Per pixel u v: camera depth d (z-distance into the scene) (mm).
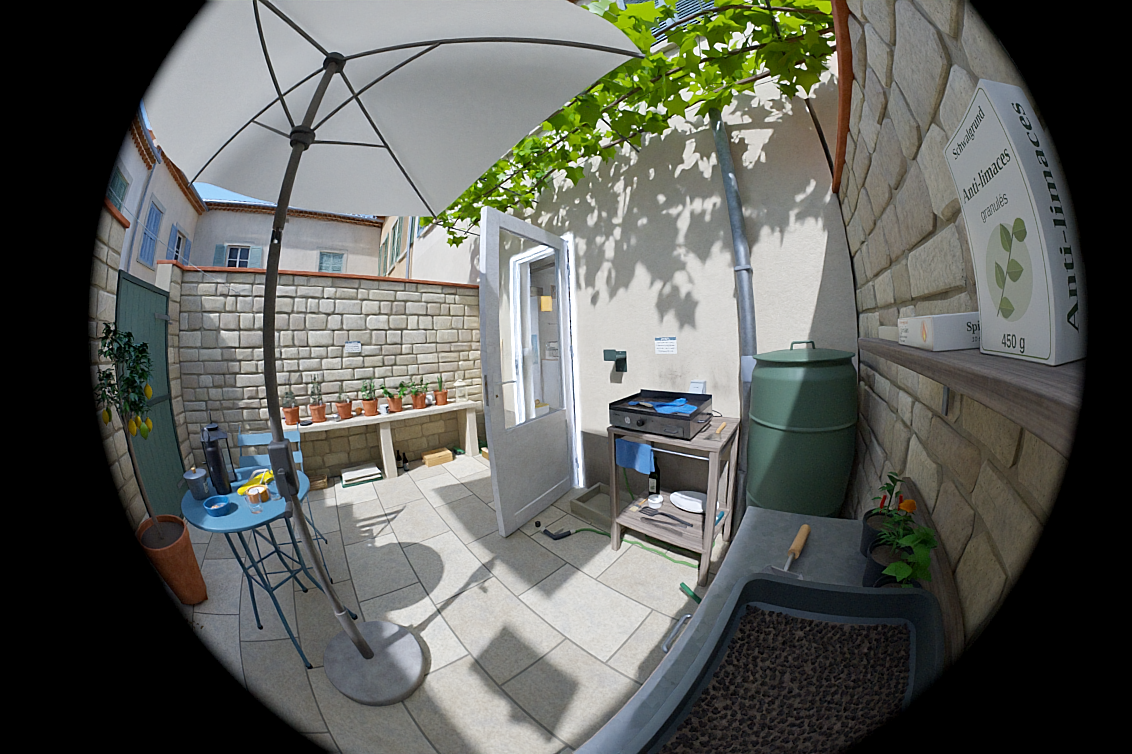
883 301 647
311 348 1948
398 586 960
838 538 389
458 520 1656
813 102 1055
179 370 893
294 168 544
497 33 593
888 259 565
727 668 158
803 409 817
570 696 514
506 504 1545
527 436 1788
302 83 557
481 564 1249
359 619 669
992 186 62
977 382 74
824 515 743
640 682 564
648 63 1055
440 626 780
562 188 2371
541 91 770
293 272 1807
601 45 626
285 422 1568
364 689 312
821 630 158
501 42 628
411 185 1323
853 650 107
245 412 1397
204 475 385
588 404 2160
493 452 1521
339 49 524
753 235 1369
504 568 1236
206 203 4130
